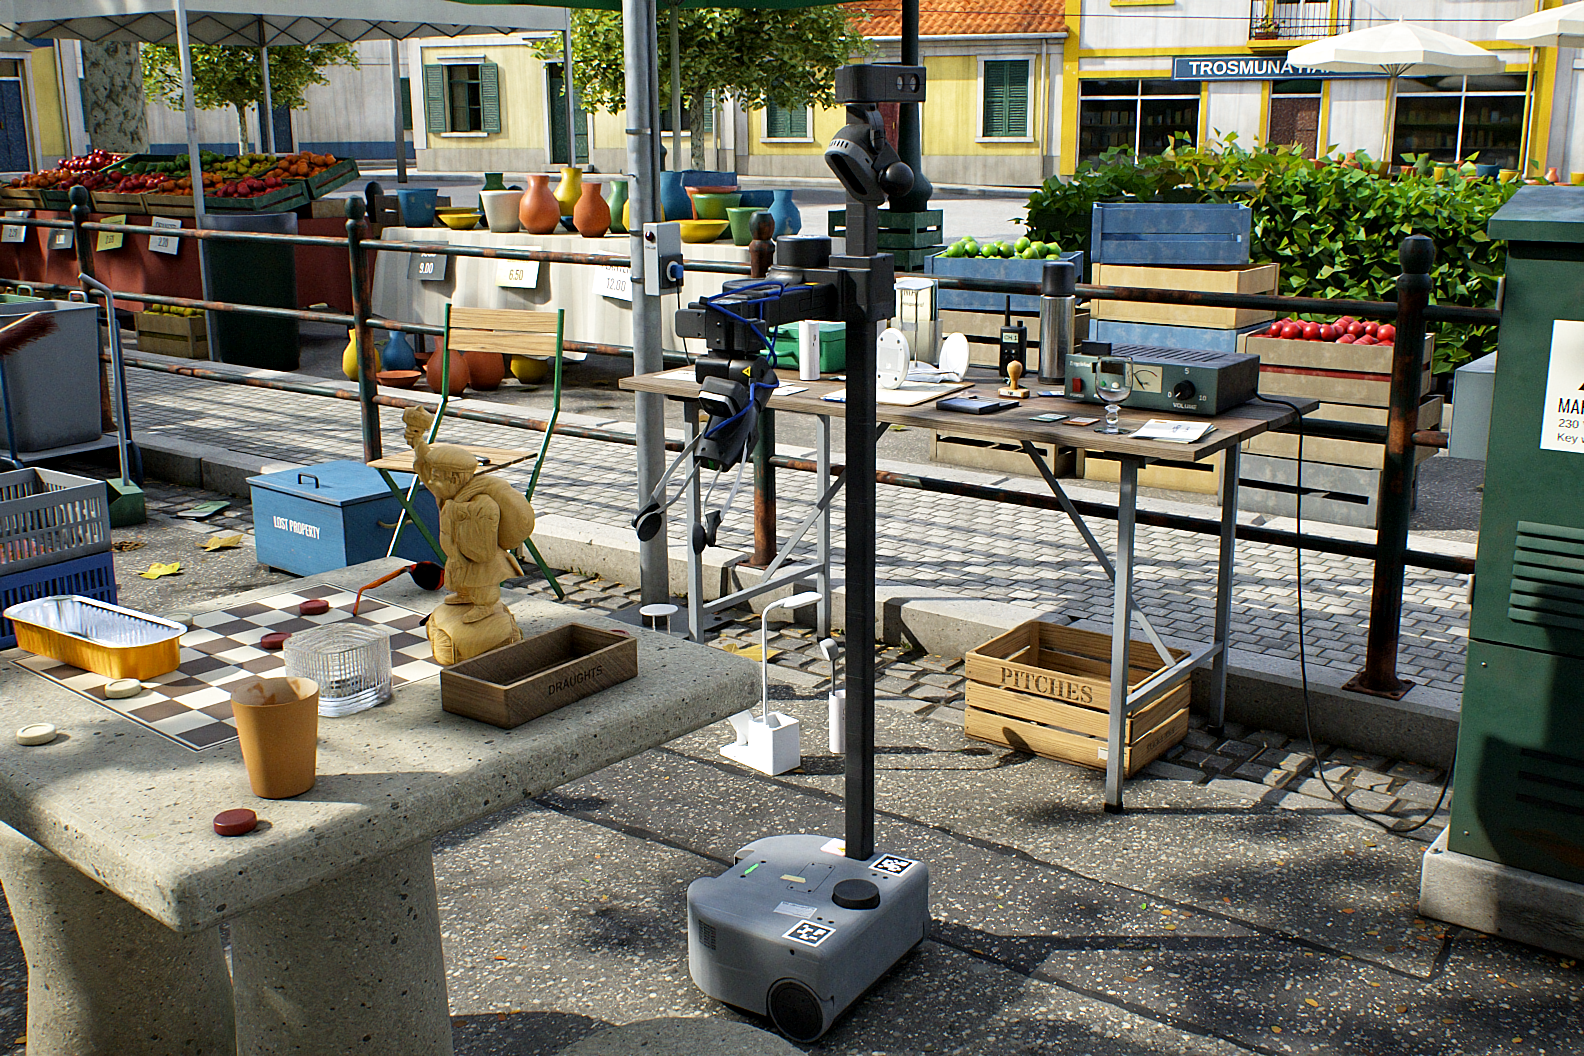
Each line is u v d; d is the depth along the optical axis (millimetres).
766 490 4412
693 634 3745
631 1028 1626
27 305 5978
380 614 1992
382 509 4653
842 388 3505
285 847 1376
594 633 1788
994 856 2972
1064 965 2590
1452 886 2691
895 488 5393
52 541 3701
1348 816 3131
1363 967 2578
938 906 2786
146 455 6203
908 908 2544
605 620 1964
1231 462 3394
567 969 2588
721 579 4509
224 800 1452
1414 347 3282
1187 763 3410
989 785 3287
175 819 1413
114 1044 2172
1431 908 2721
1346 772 3347
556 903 2806
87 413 5906
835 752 3456
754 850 2647
